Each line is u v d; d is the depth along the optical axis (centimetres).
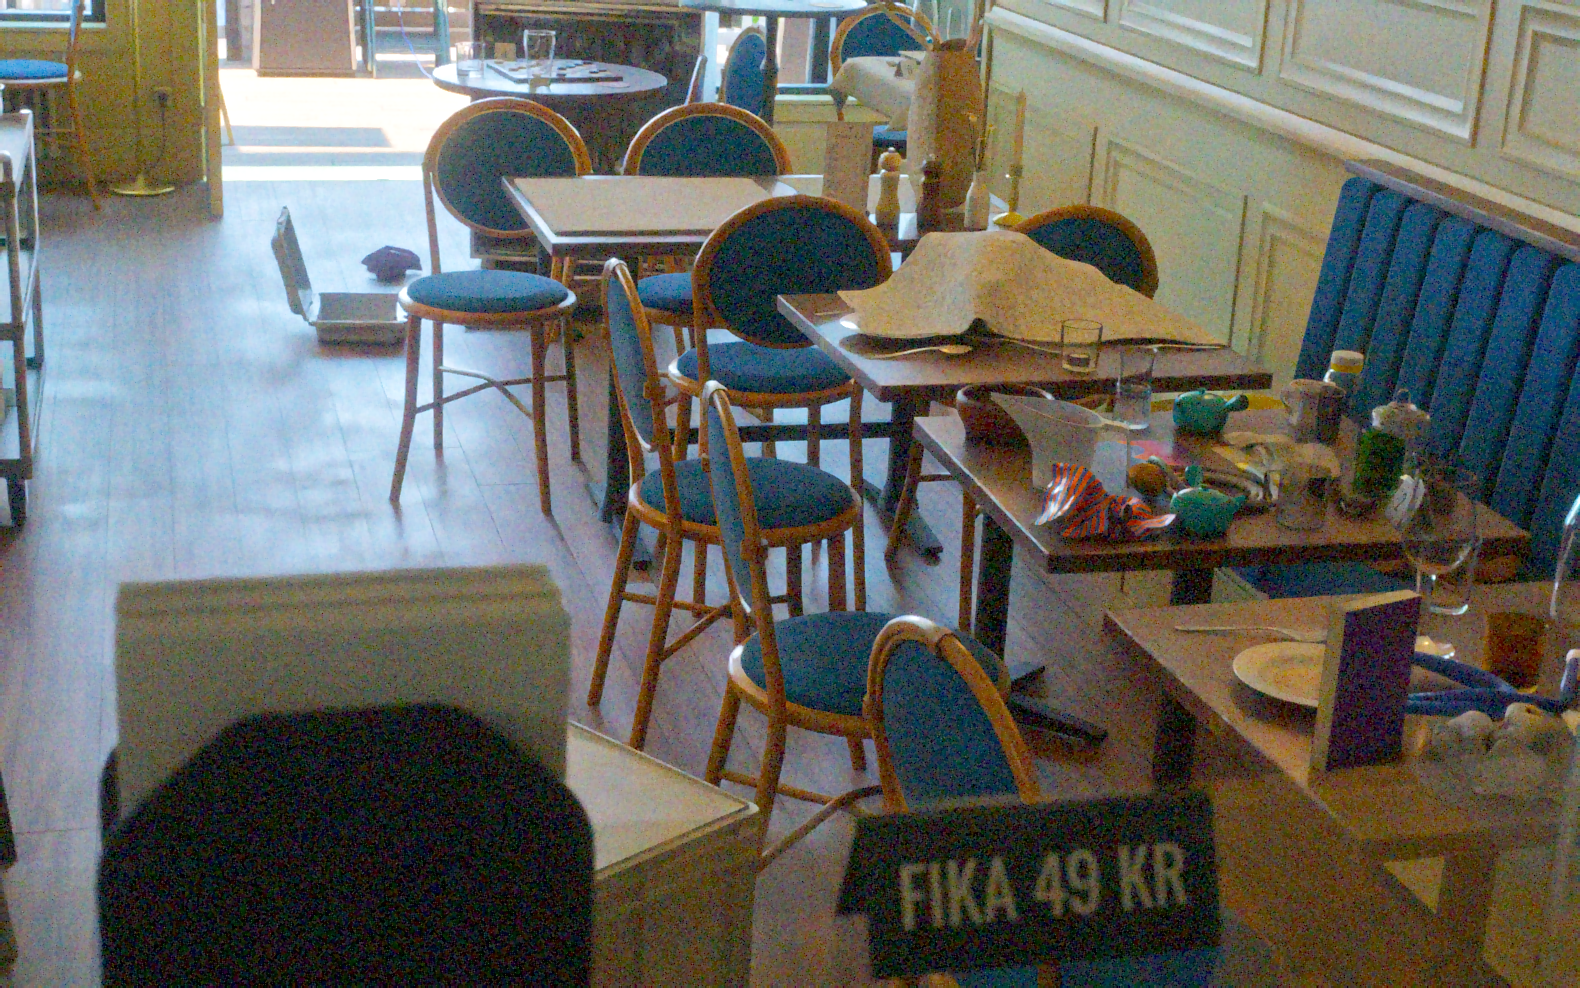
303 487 539.5
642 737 394.8
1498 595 291.6
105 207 822.3
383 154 944.4
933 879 73.0
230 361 639.0
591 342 676.5
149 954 64.8
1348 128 468.8
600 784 300.2
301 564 491.2
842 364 390.8
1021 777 222.4
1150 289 464.1
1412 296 425.3
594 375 642.8
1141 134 567.3
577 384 633.3
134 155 866.3
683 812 293.6
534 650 66.0
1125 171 578.9
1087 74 598.5
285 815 64.5
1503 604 288.6
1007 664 456.7
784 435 523.4
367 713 64.2
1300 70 487.1
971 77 504.5
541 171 544.6
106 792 69.0
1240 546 305.1
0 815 358.9
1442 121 434.1
